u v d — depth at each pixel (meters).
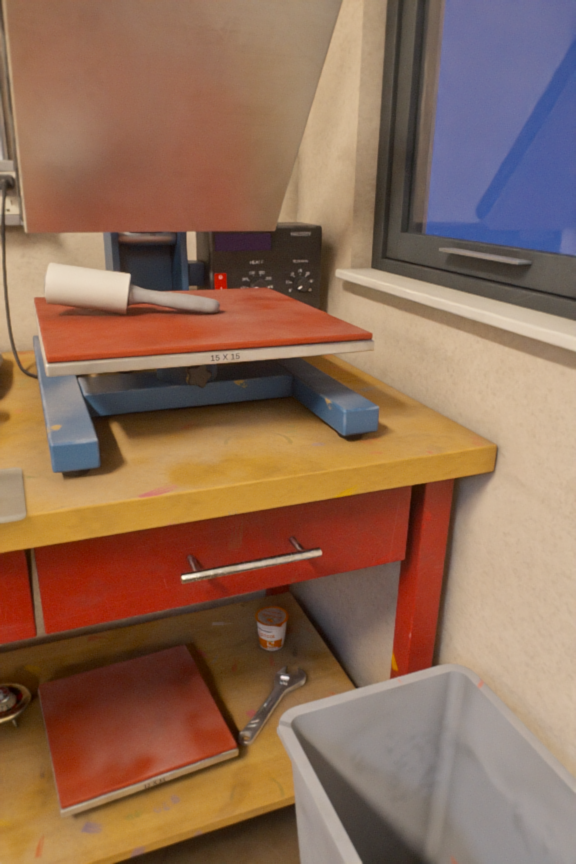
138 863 1.131
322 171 1.222
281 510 0.793
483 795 0.849
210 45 0.780
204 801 1.024
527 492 0.802
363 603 1.270
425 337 0.970
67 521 0.654
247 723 1.175
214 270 1.130
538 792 0.755
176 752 1.049
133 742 1.065
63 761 1.026
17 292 1.204
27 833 0.964
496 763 0.823
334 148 1.167
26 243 1.183
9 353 1.213
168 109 0.835
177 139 0.875
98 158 0.865
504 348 0.811
